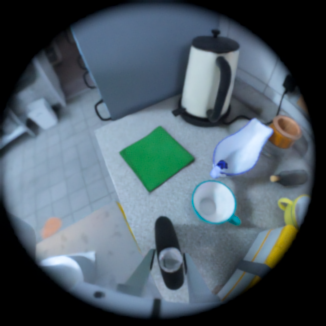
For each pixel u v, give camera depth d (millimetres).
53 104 2029
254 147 326
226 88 276
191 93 387
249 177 345
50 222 1206
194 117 437
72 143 1687
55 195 1347
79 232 431
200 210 311
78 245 410
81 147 1637
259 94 406
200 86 353
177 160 381
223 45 275
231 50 272
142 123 479
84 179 1411
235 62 302
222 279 242
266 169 350
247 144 351
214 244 279
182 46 417
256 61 370
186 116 444
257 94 413
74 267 315
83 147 1633
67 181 1418
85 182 1392
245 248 266
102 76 383
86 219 451
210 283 242
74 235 426
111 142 449
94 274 354
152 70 440
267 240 223
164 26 347
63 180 1429
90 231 430
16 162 1643
